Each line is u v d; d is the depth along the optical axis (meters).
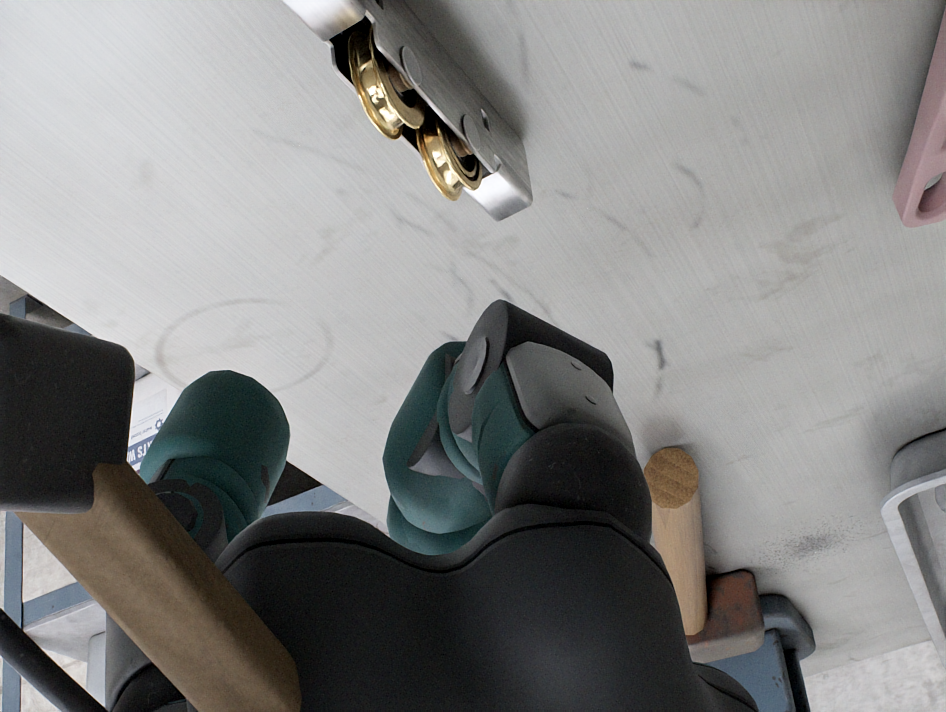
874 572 0.954
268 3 0.384
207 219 0.465
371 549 0.185
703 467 0.734
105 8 0.374
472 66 0.422
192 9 0.381
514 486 0.198
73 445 0.145
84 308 0.498
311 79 0.414
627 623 0.180
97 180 0.437
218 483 0.256
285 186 0.457
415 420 0.253
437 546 0.261
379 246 0.498
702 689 0.193
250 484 0.264
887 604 1.030
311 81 0.415
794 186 0.512
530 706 0.178
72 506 0.147
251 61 0.403
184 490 0.252
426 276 0.521
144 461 0.266
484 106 0.432
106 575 0.155
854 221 0.542
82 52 0.387
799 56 0.446
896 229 0.553
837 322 0.615
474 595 0.184
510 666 0.179
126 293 0.495
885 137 0.495
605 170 0.482
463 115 0.410
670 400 0.654
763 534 0.844
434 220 0.490
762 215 0.526
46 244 0.461
